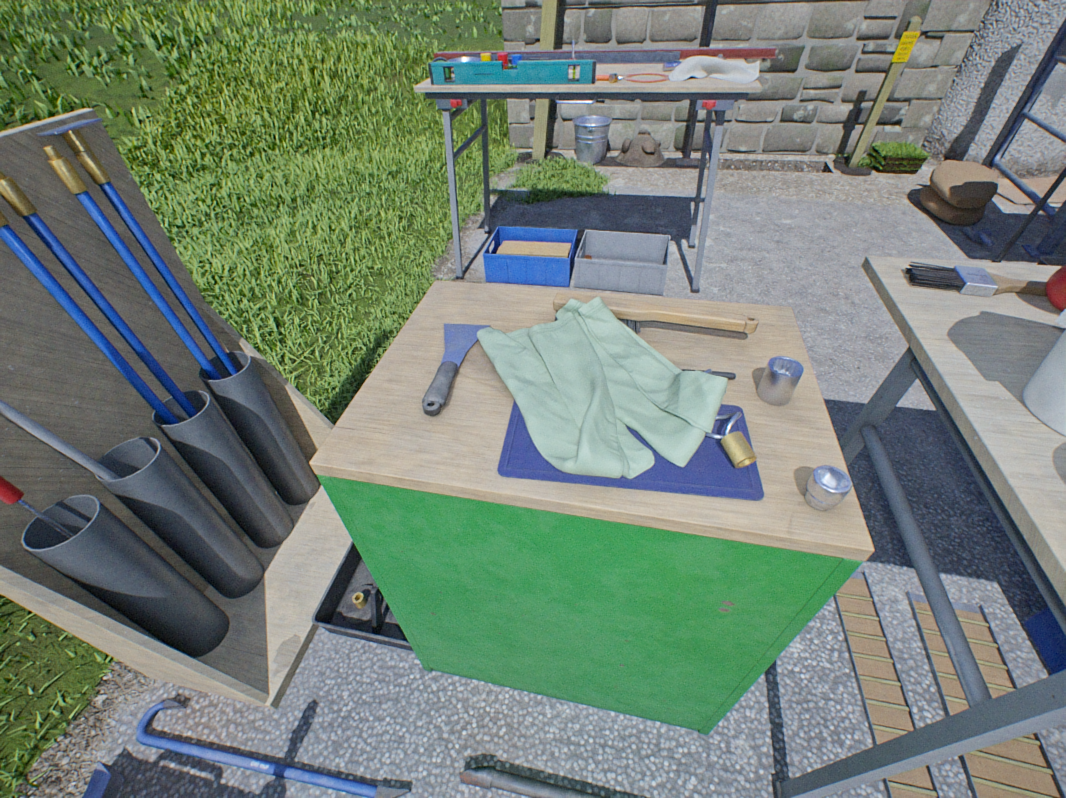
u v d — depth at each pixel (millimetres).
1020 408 468
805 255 2351
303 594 1151
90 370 854
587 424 511
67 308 779
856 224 2579
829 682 1004
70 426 832
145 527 992
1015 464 420
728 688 756
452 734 963
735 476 515
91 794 881
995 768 887
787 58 3090
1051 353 449
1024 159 2948
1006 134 2710
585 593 636
